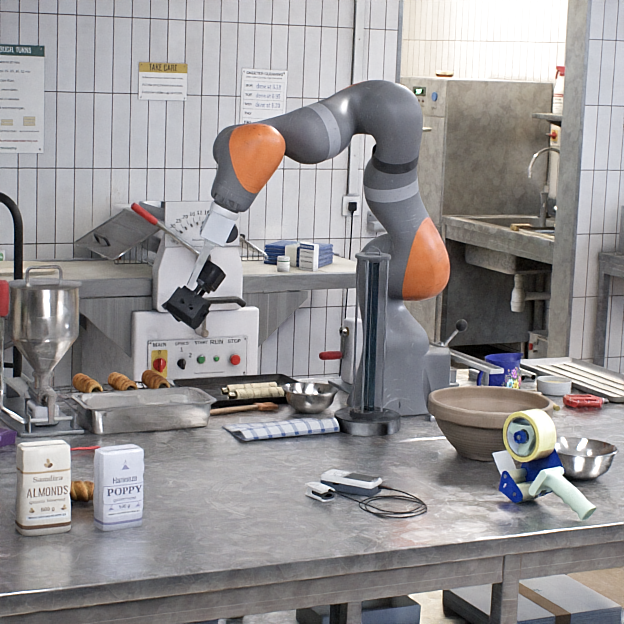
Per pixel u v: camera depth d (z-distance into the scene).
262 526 2.918
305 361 6.812
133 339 5.676
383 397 3.863
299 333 6.777
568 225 7.341
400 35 6.756
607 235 7.400
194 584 2.656
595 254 7.388
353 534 2.891
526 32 9.055
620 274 7.241
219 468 3.311
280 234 6.663
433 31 10.049
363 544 2.835
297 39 6.552
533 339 8.081
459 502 3.127
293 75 6.571
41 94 6.117
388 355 3.868
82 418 3.618
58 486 2.813
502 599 2.948
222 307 5.776
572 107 7.279
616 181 7.373
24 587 2.542
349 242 6.812
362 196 6.805
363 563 2.795
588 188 7.310
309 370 6.827
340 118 3.590
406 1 10.366
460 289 8.764
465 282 8.770
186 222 5.657
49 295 3.482
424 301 8.824
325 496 3.098
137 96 6.291
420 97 8.789
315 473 3.301
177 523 2.916
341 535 2.883
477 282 8.805
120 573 2.628
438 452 3.517
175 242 5.651
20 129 6.104
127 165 6.319
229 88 6.456
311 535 2.876
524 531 2.951
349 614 3.569
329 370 6.870
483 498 3.162
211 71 6.410
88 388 3.793
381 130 3.667
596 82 7.235
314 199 6.706
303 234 6.710
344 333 4.127
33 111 6.114
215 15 6.379
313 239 6.735
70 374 6.356
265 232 6.632
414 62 10.293
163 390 3.756
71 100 6.176
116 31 6.210
